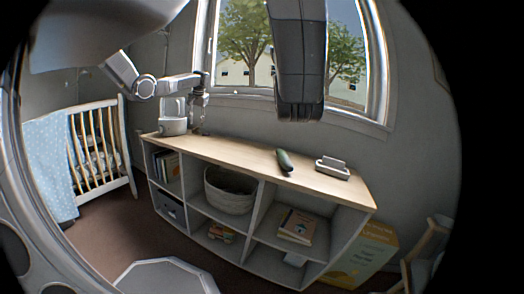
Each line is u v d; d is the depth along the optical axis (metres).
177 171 0.949
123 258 0.654
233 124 0.822
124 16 0.065
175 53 0.876
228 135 0.863
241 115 0.776
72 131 0.624
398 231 0.359
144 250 0.757
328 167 0.479
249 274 0.681
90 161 0.786
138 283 0.372
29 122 0.281
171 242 0.861
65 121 0.541
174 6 0.092
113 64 0.263
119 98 0.850
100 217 0.912
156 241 0.846
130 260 0.658
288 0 0.077
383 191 0.429
